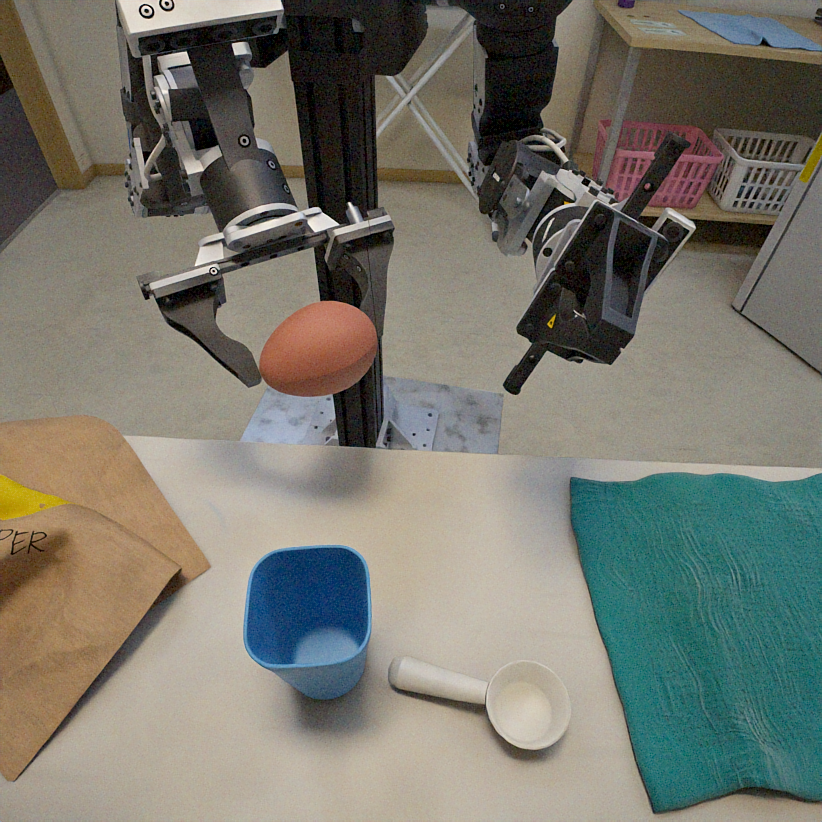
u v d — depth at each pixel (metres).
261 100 2.367
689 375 1.753
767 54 1.604
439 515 0.423
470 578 0.389
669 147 0.271
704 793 0.295
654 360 1.797
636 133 2.156
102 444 0.458
